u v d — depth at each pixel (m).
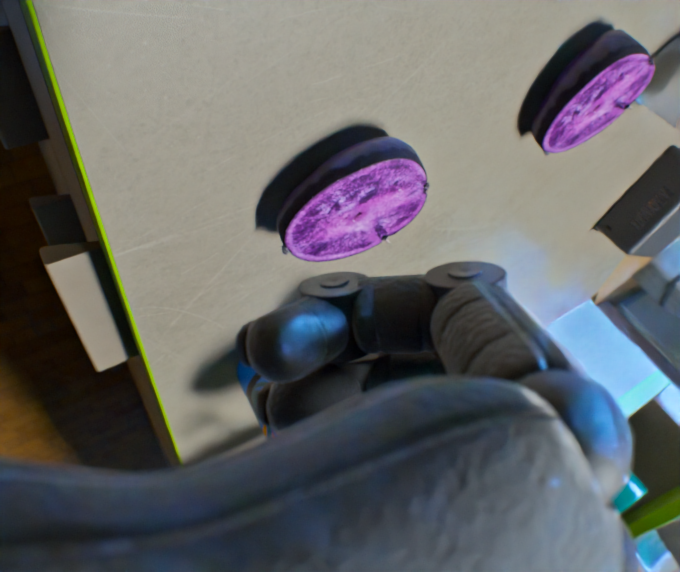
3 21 0.410
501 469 0.056
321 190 0.297
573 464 0.061
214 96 0.251
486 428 0.059
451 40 0.309
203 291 0.353
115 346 0.397
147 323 0.345
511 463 0.057
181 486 0.052
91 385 1.687
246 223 0.328
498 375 0.078
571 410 0.067
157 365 0.385
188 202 0.290
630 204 0.665
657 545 4.279
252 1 0.227
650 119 0.549
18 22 0.252
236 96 0.258
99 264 0.331
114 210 0.267
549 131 0.393
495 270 0.114
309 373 0.120
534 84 0.388
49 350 1.469
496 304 0.096
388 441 0.056
